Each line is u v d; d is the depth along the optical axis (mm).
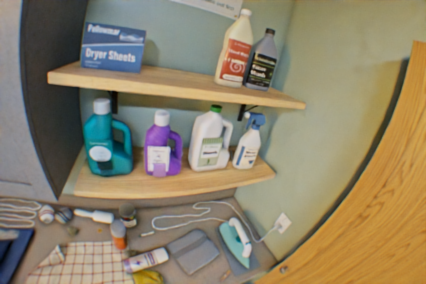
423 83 192
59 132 293
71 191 493
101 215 514
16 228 224
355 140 433
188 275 435
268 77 582
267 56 551
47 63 220
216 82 497
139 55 362
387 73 355
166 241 571
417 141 197
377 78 385
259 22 669
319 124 566
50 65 234
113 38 313
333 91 527
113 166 410
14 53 123
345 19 480
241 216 852
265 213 738
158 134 456
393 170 232
